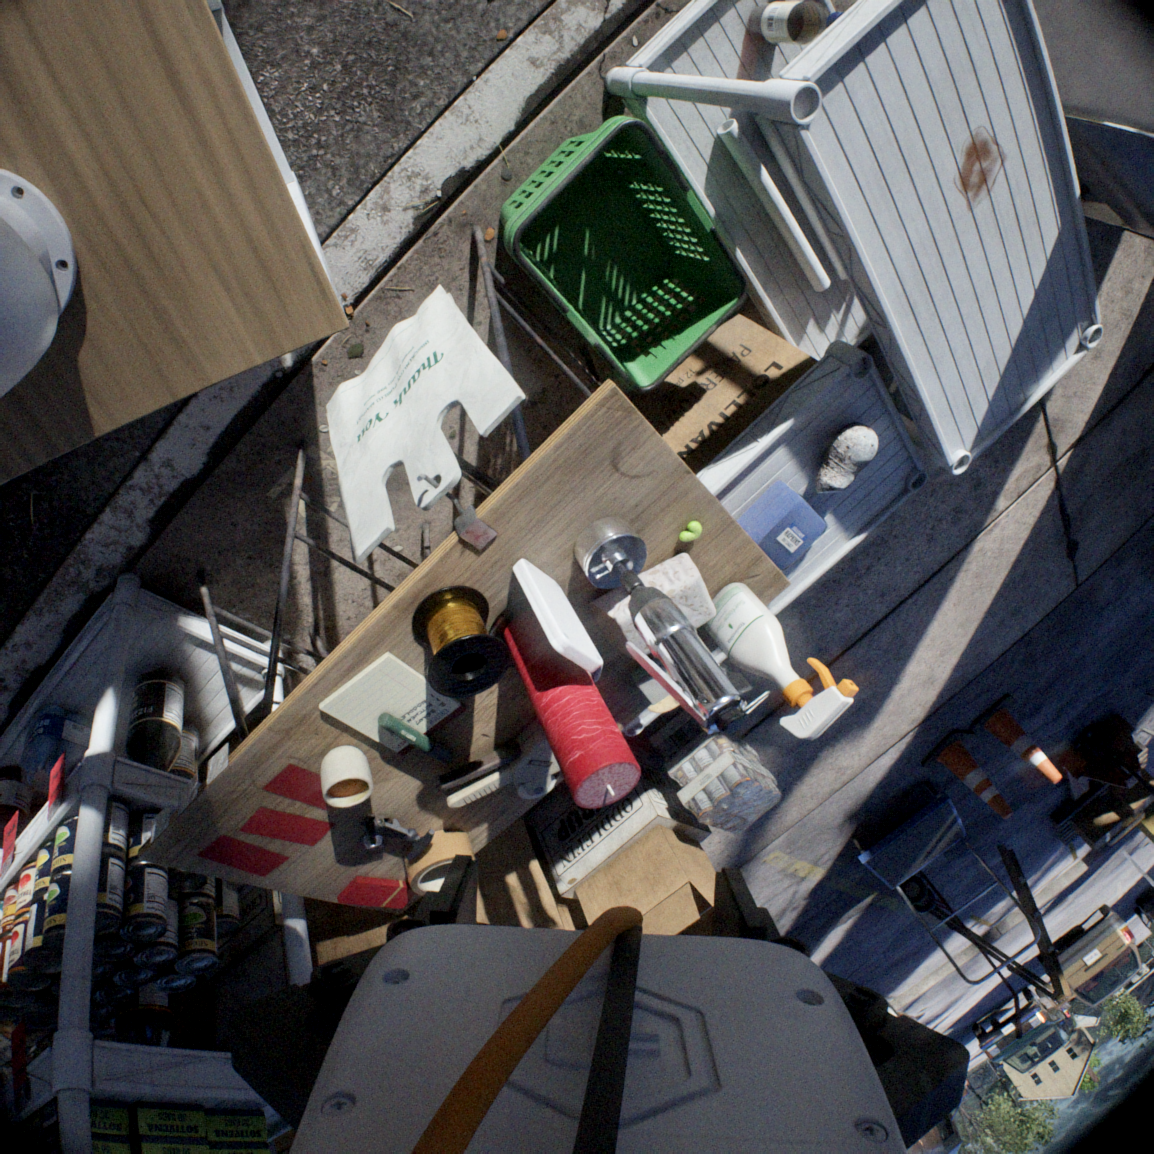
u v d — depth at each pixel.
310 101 1.049
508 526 0.741
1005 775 4.275
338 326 0.549
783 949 0.145
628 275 1.385
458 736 0.913
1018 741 3.365
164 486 1.328
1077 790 5.080
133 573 1.402
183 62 0.411
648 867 2.077
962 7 0.778
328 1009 0.152
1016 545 2.613
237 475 1.369
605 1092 0.093
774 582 0.960
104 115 0.411
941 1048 0.137
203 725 1.594
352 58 1.034
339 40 1.012
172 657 1.457
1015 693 3.500
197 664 1.490
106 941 0.926
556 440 0.701
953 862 5.070
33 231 0.416
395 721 0.825
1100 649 3.658
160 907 0.959
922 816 3.608
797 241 1.367
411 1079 0.103
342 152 1.110
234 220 0.478
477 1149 0.088
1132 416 2.419
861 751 3.161
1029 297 1.114
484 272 1.119
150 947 0.973
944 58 0.814
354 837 0.962
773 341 1.365
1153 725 5.275
